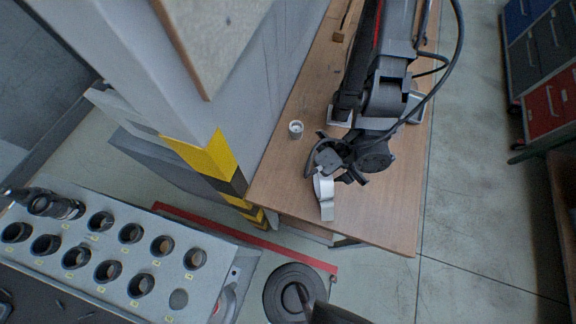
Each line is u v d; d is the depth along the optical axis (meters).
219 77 0.253
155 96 0.221
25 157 1.493
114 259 0.584
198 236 0.611
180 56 0.196
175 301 1.145
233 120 0.383
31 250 0.566
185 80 0.234
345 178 0.478
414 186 0.617
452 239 1.425
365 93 0.338
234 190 0.514
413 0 0.313
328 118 0.696
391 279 1.325
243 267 1.216
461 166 1.642
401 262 1.365
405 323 1.235
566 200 1.313
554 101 1.465
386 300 1.280
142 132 0.785
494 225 1.466
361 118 0.360
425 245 1.408
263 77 0.462
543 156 1.474
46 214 0.540
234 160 0.442
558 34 1.592
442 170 1.626
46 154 1.598
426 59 0.826
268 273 1.329
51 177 0.676
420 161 0.650
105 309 0.518
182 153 0.372
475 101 1.900
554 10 1.689
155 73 0.194
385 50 0.319
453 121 1.809
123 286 0.559
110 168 1.595
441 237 1.429
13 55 1.299
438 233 1.440
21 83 1.368
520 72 1.825
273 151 0.656
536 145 1.545
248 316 1.238
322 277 1.324
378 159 0.353
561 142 1.333
